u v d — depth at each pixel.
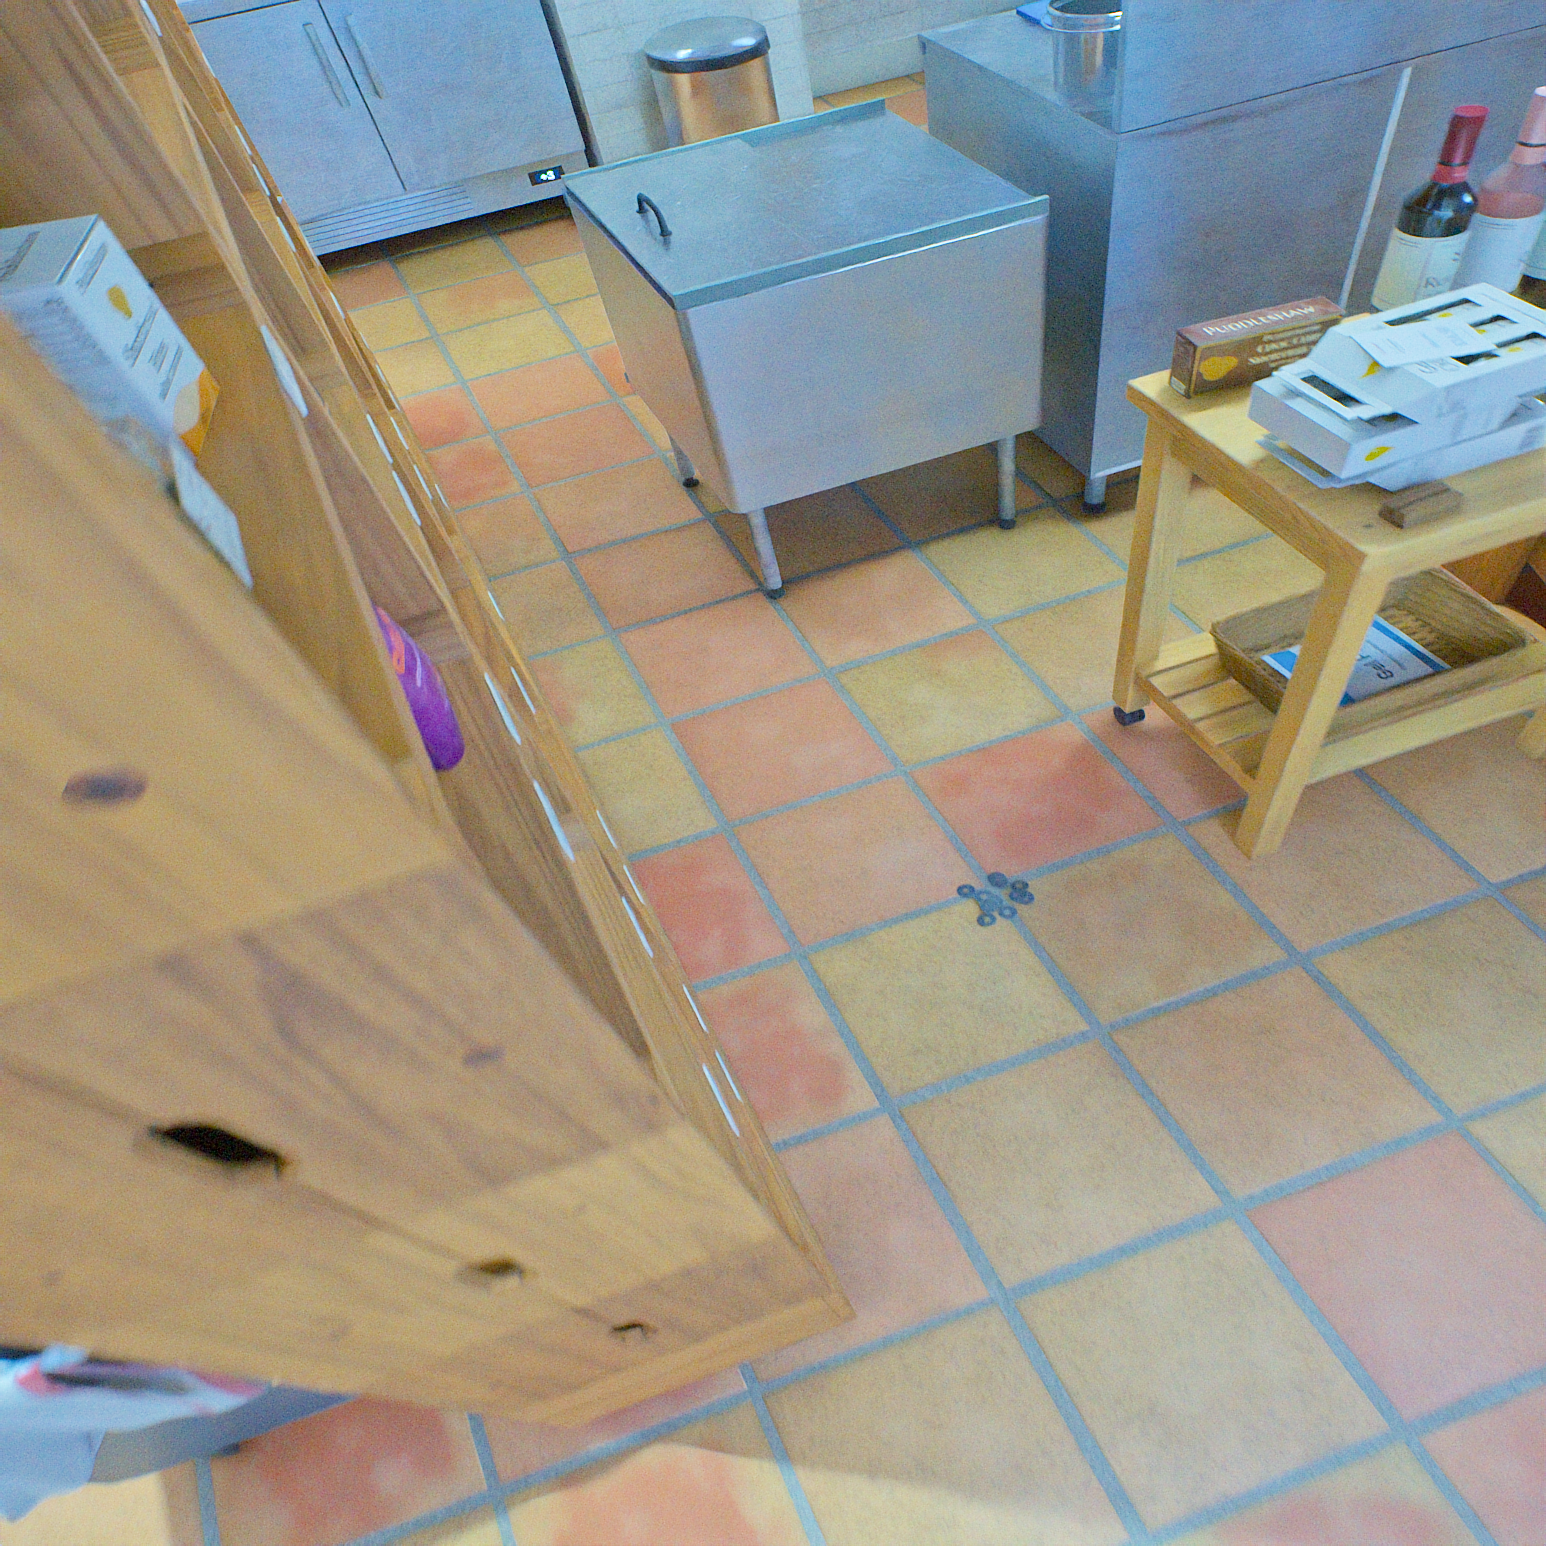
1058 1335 1.450
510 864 0.791
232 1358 0.740
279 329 1.202
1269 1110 1.605
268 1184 0.548
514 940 0.444
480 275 3.535
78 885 0.339
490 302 3.413
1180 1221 1.524
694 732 2.192
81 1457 1.006
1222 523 2.416
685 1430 1.427
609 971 0.727
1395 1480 1.315
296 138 3.181
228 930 0.380
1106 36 1.753
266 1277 0.645
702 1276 0.977
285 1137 0.514
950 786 2.039
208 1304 0.649
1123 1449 1.363
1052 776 2.029
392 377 3.190
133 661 0.282
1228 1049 1.669
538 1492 1.400
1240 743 1.788
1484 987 1.688
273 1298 0.676
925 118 3.936
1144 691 1.940
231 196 1.089
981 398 2.118
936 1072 1.695
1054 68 1.841
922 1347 1.458
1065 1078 1.667
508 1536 1.376
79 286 0.487
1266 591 2.270
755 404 1.965
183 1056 0.433
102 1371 0.925
